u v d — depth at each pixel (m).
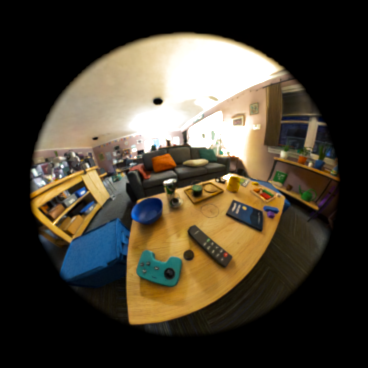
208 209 0.358
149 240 0.228
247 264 0.114
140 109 1.409
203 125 3.765
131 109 1.258
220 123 1.427
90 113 0.595
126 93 0.659
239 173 1.525
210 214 0.327
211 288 0.085
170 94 1.061
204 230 0.258
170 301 0.060
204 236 0.219
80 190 0.554
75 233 0.297
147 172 1.186
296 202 0.519
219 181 0.600
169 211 0.369
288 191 0.577
